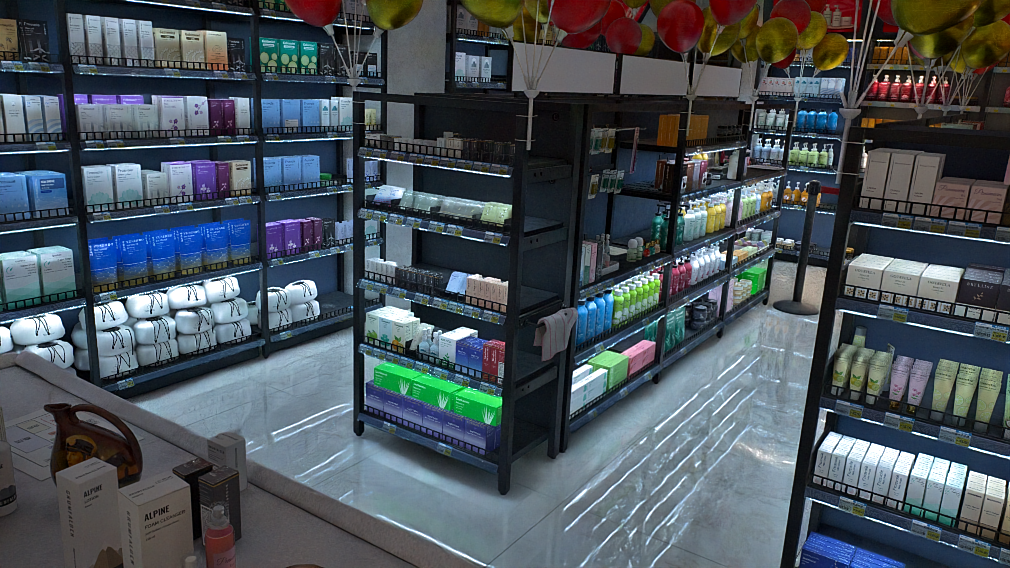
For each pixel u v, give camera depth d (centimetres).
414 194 296.9
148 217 383.5
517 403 325.2
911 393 204.3
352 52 427.2
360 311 314.6
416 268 301.7
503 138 304.7
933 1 181.8
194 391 365.9
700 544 264.4
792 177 727.2
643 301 374.7
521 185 258.0
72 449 130.3
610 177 364.6
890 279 201.7
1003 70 589.1
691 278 436.7
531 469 308.8
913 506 207.1
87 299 325.1
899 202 197.2
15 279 303.1
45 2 327.9
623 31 455.6
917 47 293.1
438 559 122.5
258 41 371.3
